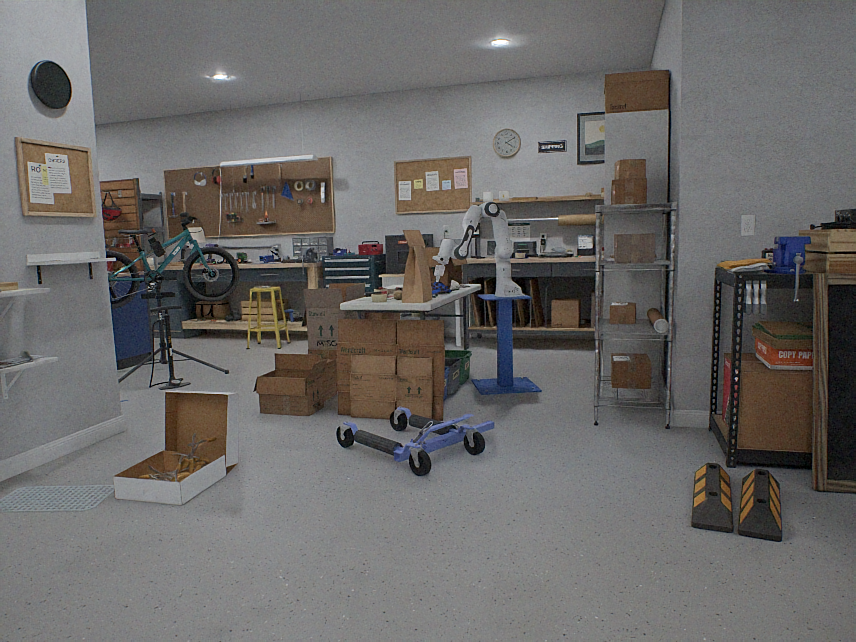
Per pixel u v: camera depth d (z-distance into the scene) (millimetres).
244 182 7504
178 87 6380
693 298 3483
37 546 2335
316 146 7257
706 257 3433
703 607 1844
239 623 1838
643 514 2484
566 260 5869
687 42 3304
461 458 3192
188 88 6440
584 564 2120
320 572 2120
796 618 1765
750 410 2894
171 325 7523
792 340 2828
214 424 3176
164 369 5703
